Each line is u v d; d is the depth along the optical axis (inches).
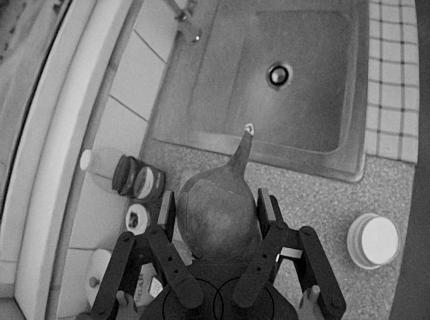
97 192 20.86
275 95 26.65
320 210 15.96
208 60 24.71
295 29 27.16
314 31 25.93
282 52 27.35
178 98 24.12
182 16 22.09
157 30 23.80
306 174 16.95
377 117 15.12
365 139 15.21
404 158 13.69
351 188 15.25
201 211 7.14
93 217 20.80
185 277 4.85
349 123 16.17
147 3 21.89
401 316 35.75
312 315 4.48
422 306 34.17
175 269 5.02
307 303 4.71
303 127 24.41
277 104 26.32
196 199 7.32
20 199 17.98
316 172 16.49
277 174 17.97
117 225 23.49
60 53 19.14
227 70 28.00
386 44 15.63
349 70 22.42
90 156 15.51
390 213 13.66
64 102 19.06
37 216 17.58
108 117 20.69
